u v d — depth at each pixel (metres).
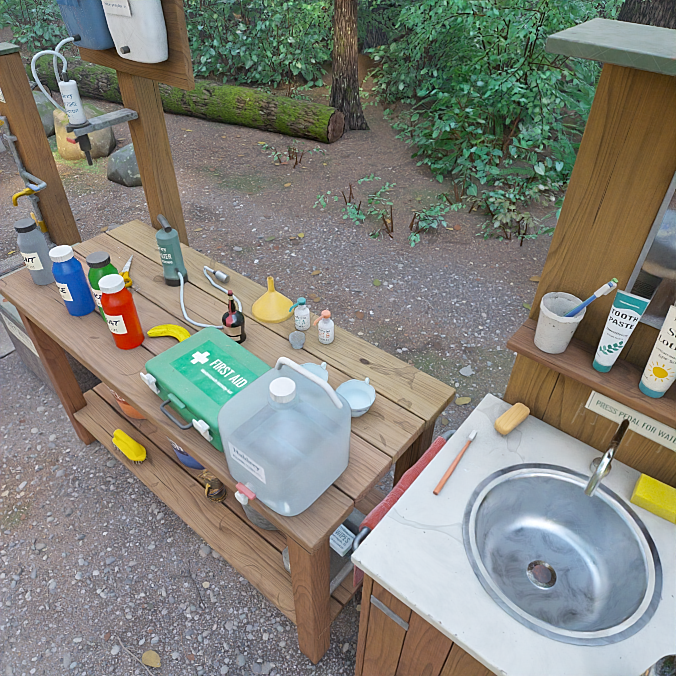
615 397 0.930
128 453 1.879
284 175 4.230
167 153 1.800
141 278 1.720
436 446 1.268
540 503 1.118
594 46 0.645
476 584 0.913
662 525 0.996
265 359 1.432
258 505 1.101
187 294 1.655
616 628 0.855
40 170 2.788
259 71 6.004
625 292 0.870
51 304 1.613
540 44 7.390
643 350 0.954
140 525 1.926
